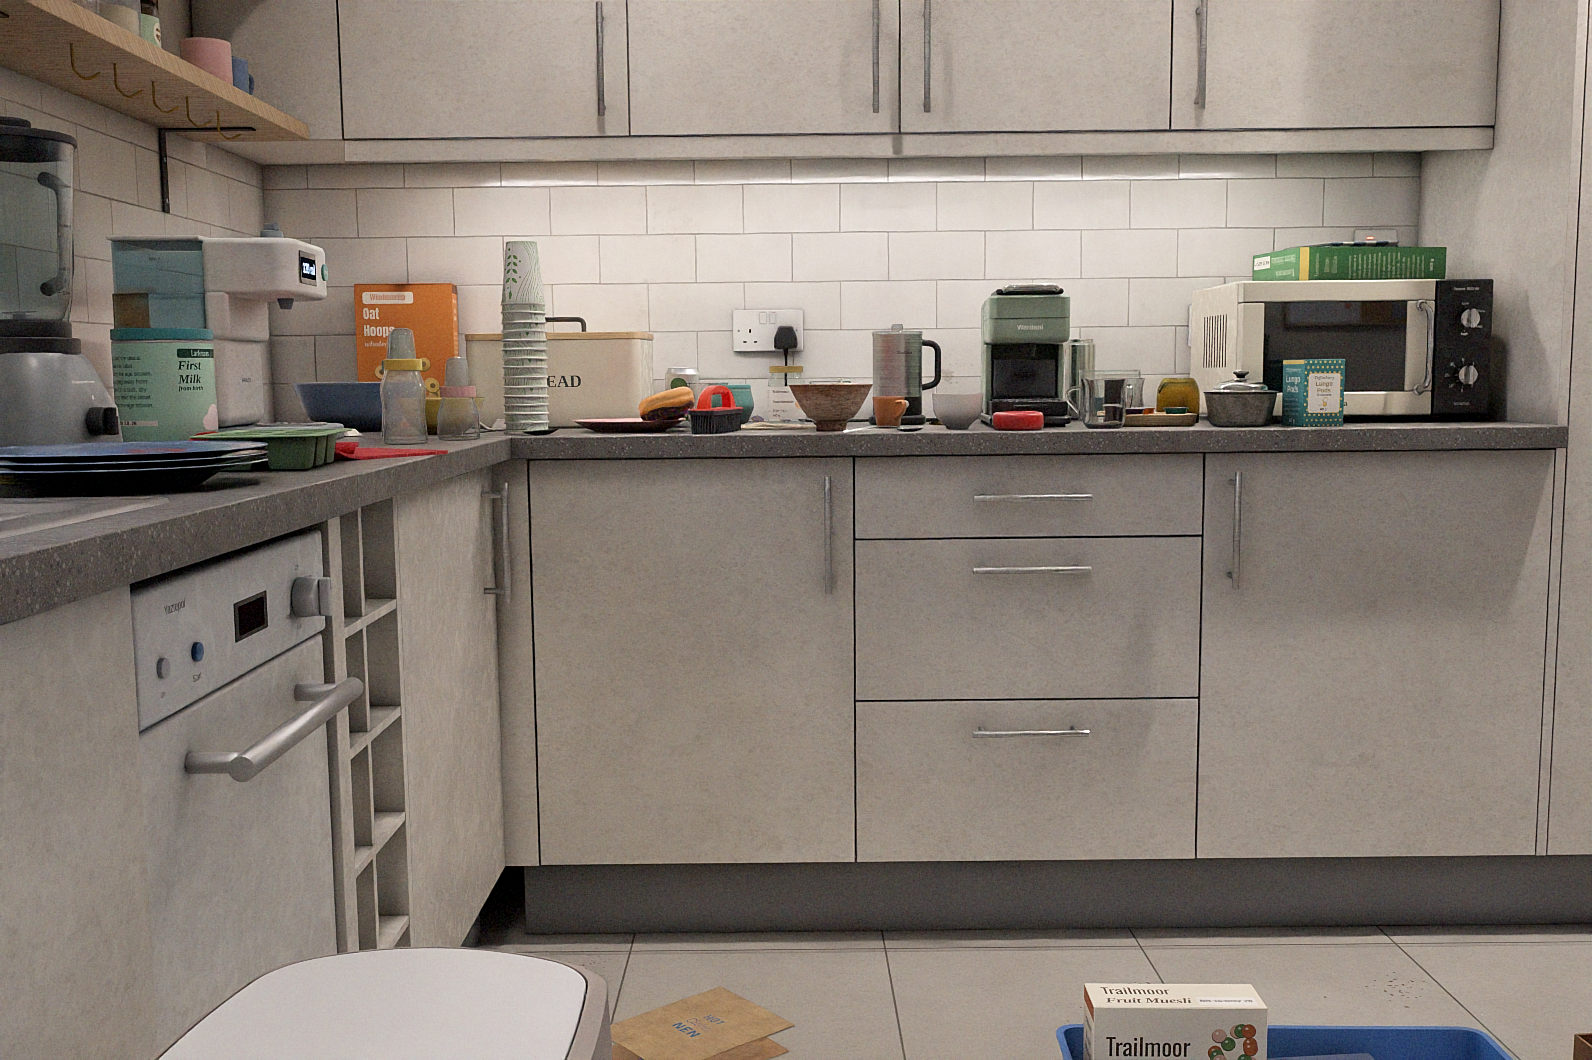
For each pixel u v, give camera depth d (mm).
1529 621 2488
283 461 1590
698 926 2613
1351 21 2629
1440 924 2611
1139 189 2969
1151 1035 1629
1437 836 2531
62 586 911
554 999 973
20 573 861
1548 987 2349
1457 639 2492
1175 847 2534
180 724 1152
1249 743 2513
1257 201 2971
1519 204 2568
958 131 2653
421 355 2921
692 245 2982
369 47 2636
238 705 1275
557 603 2487
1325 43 2633
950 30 2632
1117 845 2534
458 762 2179
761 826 2531
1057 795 2524
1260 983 2376
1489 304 2572
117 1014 1022
